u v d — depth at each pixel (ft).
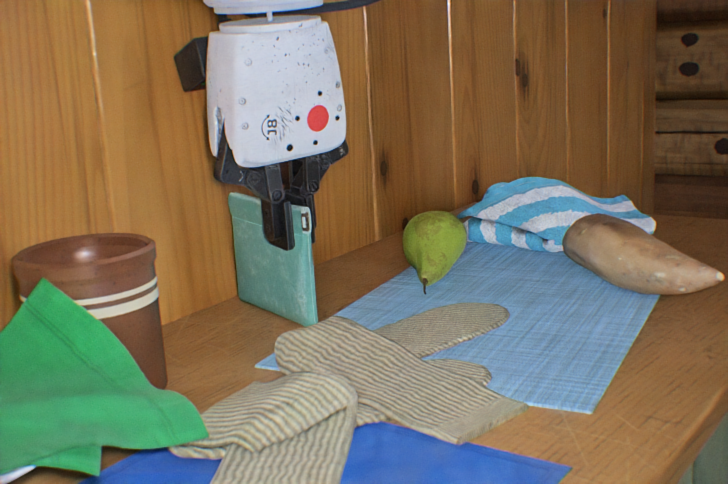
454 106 3.828
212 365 2.143
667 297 2.451
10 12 2.104
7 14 2.098
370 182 3.363
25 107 2.157
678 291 2.344
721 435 2.053
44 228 2.227
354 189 3.283
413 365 1.953
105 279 1.817
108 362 1.765
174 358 2.205
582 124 4.999
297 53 2.180
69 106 2.257
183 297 2.630
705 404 1.783
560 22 4.647
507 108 4.234
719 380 1.888
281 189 2.280
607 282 2.596
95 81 2.327
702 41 5.756
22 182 2.166
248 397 1.736
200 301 2.688
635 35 5.580
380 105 3.375
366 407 1.814
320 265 2.991
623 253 2.435
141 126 2.451
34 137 2.183
